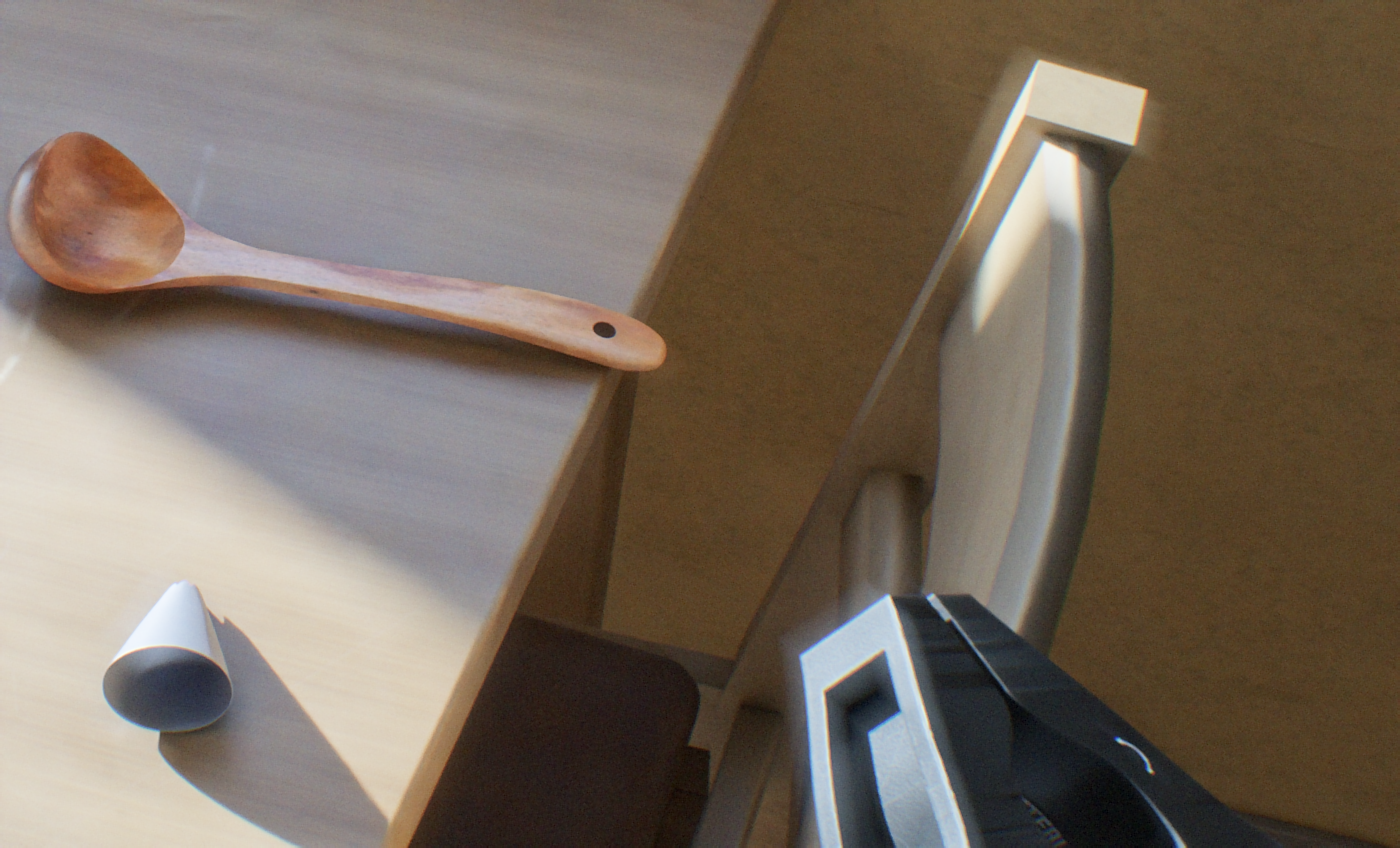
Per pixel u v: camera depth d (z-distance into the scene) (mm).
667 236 918
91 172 911
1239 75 1117
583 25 1007
